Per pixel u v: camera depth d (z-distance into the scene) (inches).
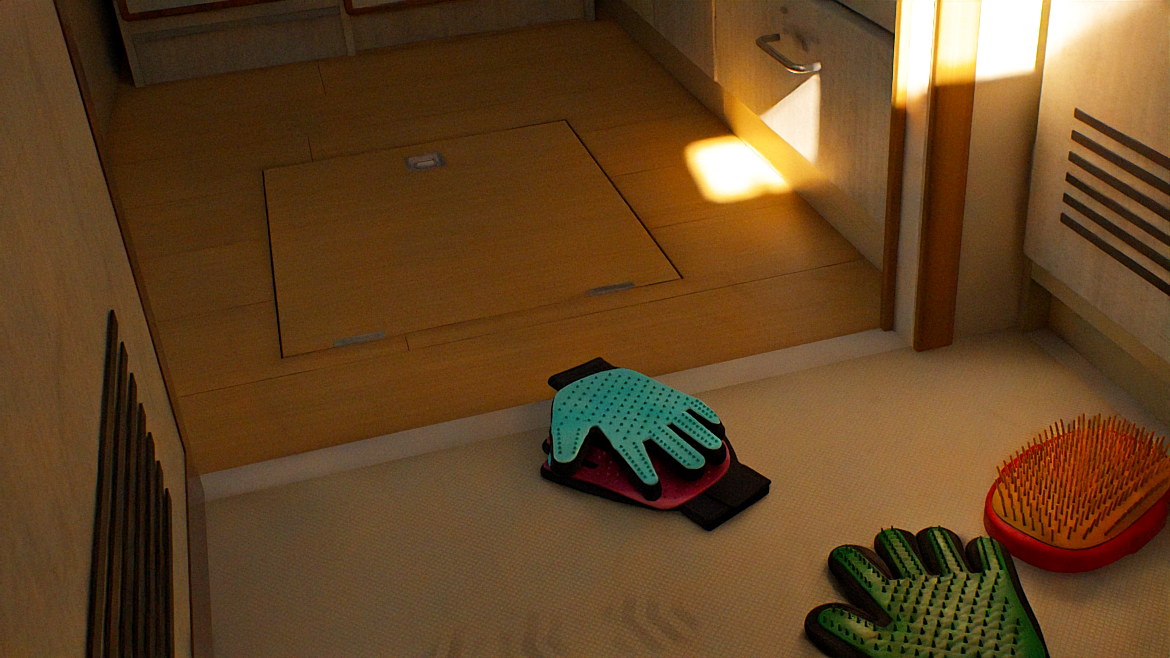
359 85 88.60
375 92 87.06
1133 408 48.62
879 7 54.45
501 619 40.50
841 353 53.47
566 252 63.56
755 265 60.99
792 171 68.02
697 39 77.24
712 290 59.06
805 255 61.58
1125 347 47.08
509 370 53.95
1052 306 53.47
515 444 48.98
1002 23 47.04
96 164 37.46
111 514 27.67
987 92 48.29
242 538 44.96
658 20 84.50
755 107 69.68
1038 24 47.52
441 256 64.06
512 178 72.35
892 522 43.48
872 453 47.02
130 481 30.32
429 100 84.91
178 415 43.92
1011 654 36.89
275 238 67.23
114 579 25.69
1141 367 48.26
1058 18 46.03
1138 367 48.44
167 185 74.64
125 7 87.82
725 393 51.20
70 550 22.88
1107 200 45.18
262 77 91.58
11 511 19.39
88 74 79.74
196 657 35.47
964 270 52.12
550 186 70.99
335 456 49.18
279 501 46.73
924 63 47.58
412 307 59.49
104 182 38.37
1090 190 46.06
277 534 45.04
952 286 51.83
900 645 37.47
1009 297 53.54
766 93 67.63
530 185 71.30
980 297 53.07
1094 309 48.54
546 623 40.21
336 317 59.10
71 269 29.32
